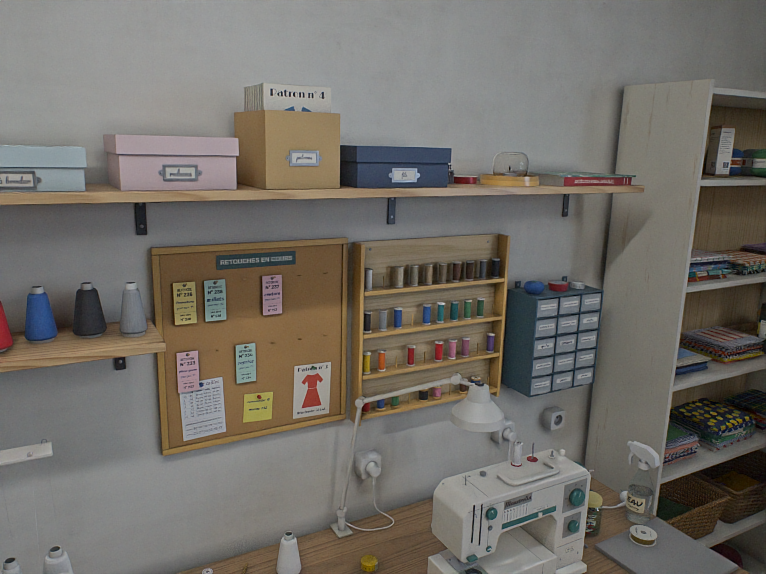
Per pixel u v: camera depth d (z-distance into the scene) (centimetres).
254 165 133.4
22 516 140.3
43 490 141.3
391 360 179.3
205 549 163.9
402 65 163.0
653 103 191.0
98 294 130.4
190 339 149.4
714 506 223.9
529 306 187.8
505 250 186.7
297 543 171.6
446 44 168.1
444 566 150.5
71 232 133.4
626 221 203.4
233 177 126.4
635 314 203.3
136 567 155.7
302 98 131.3
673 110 185.3
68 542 146.4
